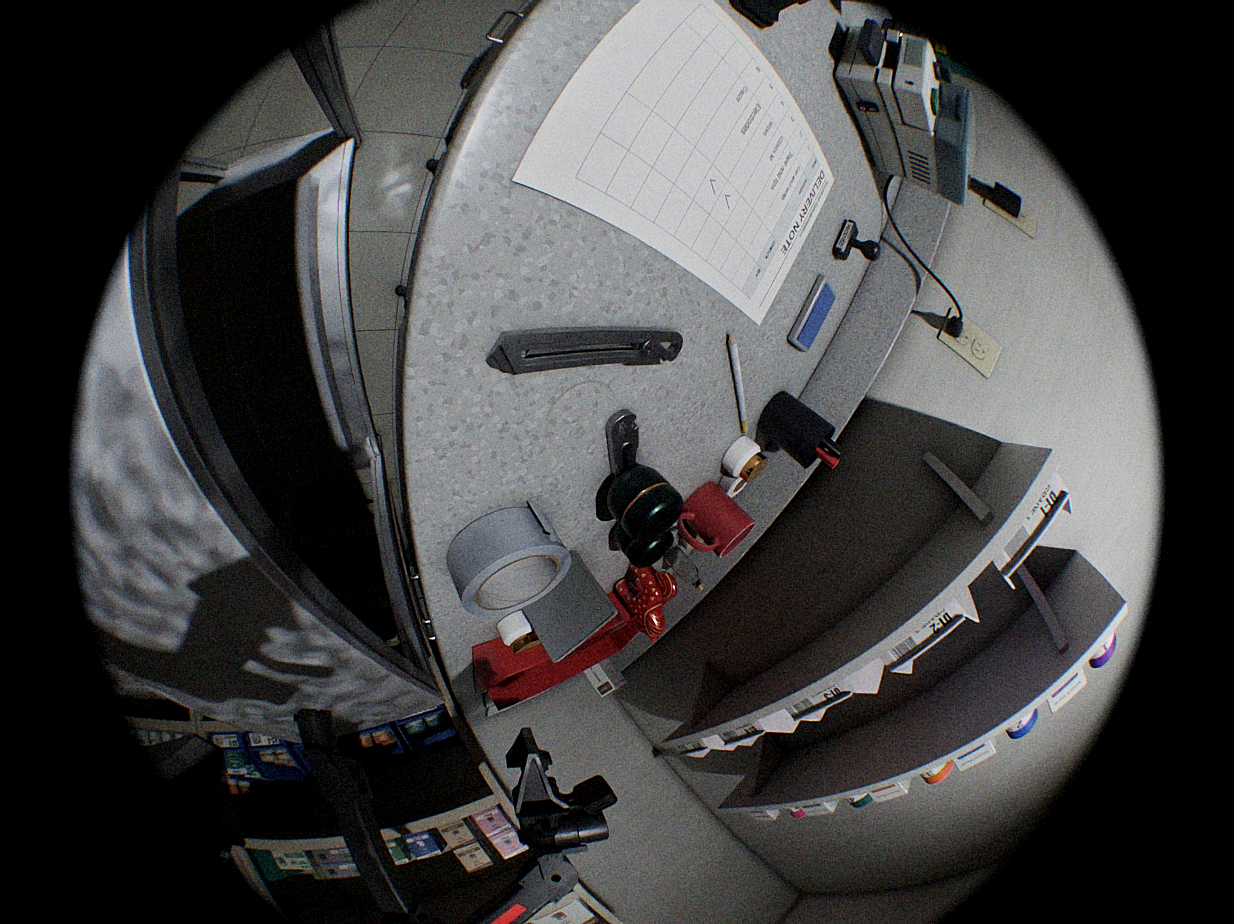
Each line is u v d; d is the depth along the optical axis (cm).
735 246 19.7
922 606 24.5
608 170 11.5
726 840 69.5
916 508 38.5
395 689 31.9
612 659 108.4
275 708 17.1
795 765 49.2
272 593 12.2
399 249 58.4
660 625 50.2
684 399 30.4
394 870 10.6
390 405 89.2
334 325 51.5
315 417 54.9
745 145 12.5
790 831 52.6
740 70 6.8
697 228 17.0
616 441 27.3
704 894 45.4
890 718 36.6
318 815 28.1
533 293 15.2
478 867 29.0
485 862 30.9
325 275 41.7
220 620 8.9
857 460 46.6
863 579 47.0
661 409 29.4
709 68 6.7
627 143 10.5
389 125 27.9
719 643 75.7
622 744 102.5
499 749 85.6
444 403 16.5
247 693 12.7
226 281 18.6
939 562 27.5
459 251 11.2
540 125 8.0
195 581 6.6
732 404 37.0
